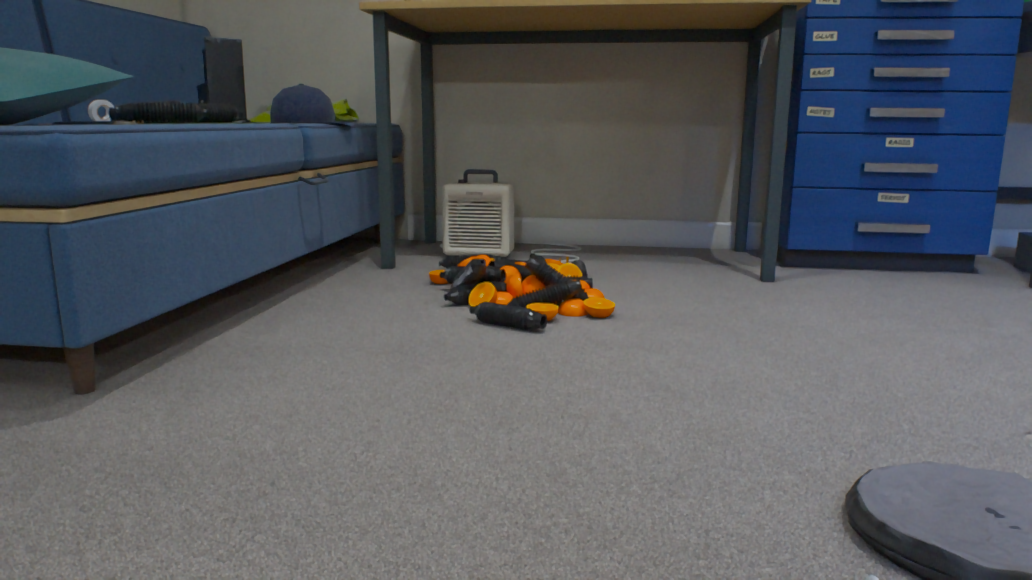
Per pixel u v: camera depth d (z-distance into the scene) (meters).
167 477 0.912
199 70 2.567
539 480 0.911
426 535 0.788
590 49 2.522
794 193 2.172
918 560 0.707
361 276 2.107
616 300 1.835
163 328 1.570
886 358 1.387
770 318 1.671
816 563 0.738
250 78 2.721
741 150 2.485
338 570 0.725
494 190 2.293
